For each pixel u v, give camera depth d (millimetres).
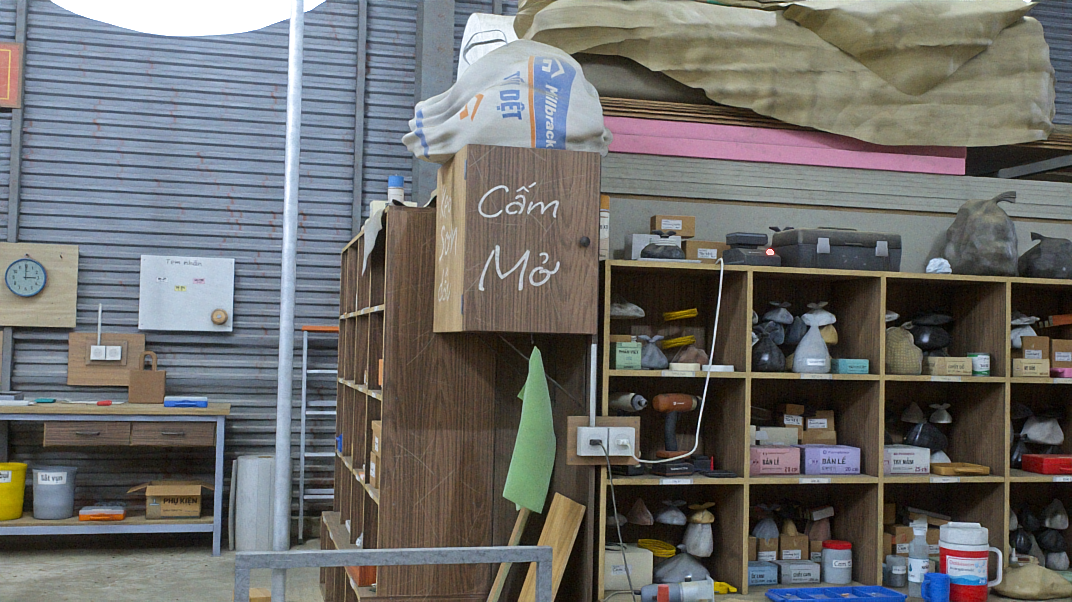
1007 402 3970
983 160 4826
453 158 3717
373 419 4461
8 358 6923
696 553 3827
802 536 4025
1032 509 4377
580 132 3589
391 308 3984
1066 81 8942
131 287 7205
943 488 4286
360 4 7514
